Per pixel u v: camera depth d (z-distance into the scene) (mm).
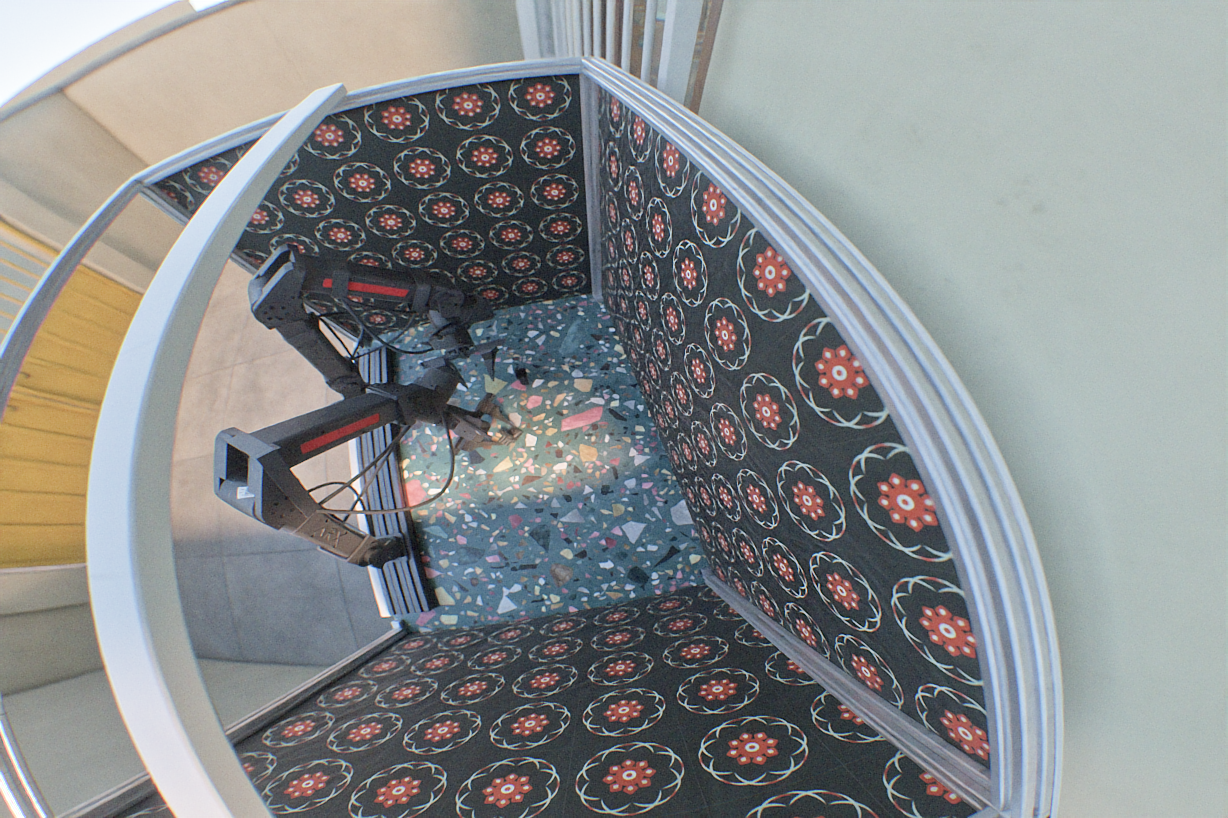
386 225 465
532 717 252
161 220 1482
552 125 358
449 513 639
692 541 634
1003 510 91
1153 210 57
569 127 366
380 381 705
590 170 440
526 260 651
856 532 187
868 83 136
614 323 780
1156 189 51
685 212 260
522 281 720
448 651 446
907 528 146
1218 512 56
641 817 116
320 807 109
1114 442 101
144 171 202
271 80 1092
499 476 669
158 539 73
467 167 399
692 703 243
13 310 1466
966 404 105
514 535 629
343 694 300
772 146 253
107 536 63
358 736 212
